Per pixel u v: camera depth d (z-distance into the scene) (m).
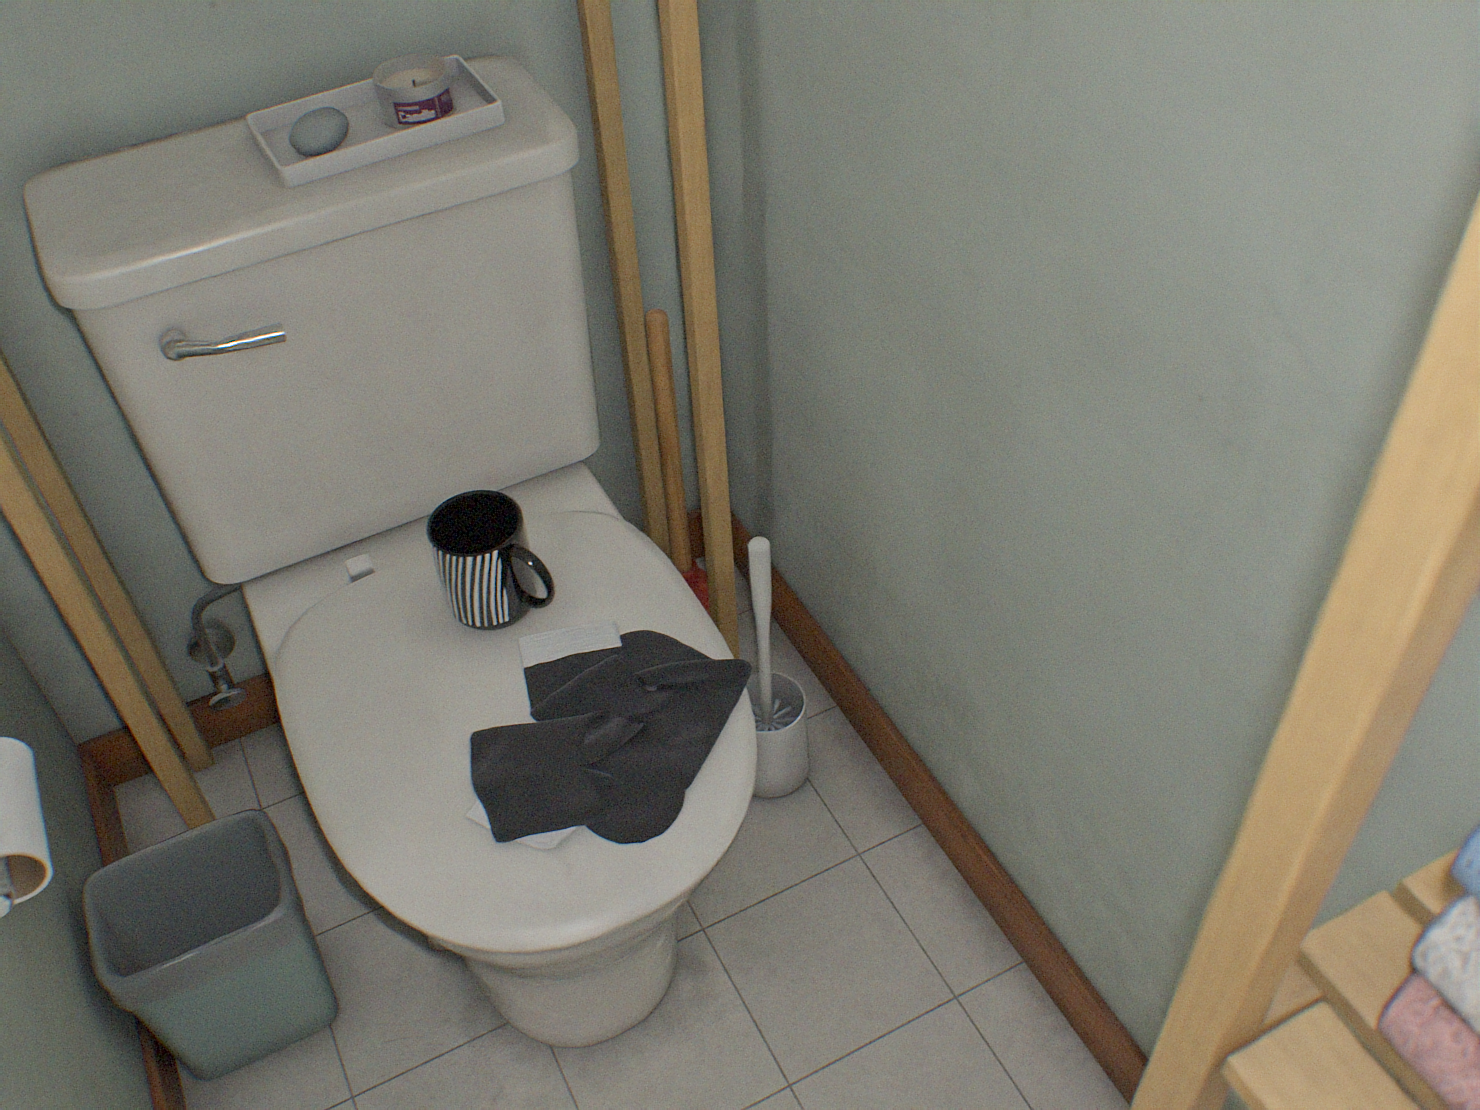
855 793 1.635
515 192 1.200
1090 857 1.267
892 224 1.178
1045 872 1.368
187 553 1.536
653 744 1.120
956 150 1.046
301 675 1.200
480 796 1.086
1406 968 0.557
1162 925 1.188
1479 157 0.642
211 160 1.180
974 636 1.323
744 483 1.782
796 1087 1.386
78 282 1.067
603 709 1.139
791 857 1.576
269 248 1.118
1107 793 1.193
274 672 1.216
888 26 1.070
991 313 1.084
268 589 1.342
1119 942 1.275
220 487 1.255
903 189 1.140
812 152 1.267
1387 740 0.399
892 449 1.339
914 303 1.193
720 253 1.568
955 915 1.515
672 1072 1.403
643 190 1.514
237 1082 1.415
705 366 1.389
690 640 1.209
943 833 1.550
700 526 1.884
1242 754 0.989
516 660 1.196
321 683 1.191
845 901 1.533
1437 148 0.661
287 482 1.286
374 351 1.237
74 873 1.370
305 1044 1.441
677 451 1.614
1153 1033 1.278
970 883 1.530
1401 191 0.689
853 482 1.456
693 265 1.302
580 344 1.346
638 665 1.184
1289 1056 0.533
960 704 1.410
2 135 1.178
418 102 1.177
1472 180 0.650
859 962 1.480
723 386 1.721
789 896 1.541
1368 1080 0.525
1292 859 0.436
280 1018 1.396
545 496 1.420
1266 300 0.803
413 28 1.284
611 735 1.106
